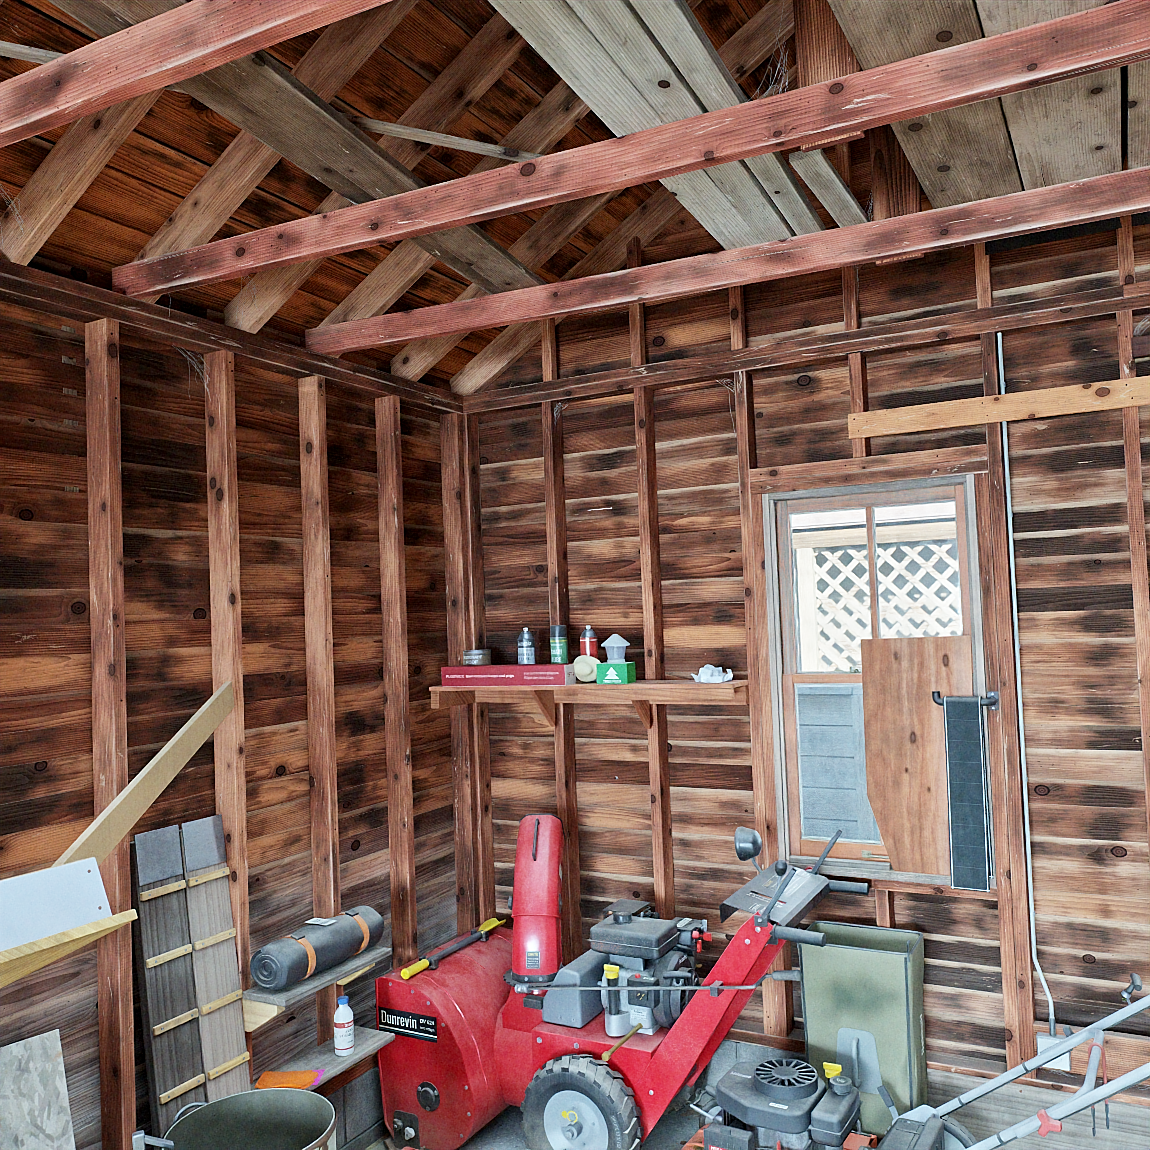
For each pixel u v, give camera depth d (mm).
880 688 3390
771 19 3231
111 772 2684
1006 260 3299
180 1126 2300
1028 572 3252
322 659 3411
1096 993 3141
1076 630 3184
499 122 3108
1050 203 2383
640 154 2054
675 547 3840
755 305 3704
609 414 3982
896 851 3322
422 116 2850
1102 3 1654
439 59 2781
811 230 2639
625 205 3826
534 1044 3332
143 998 2749
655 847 3754
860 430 3399
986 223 2449
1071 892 3181
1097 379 3167
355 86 2719
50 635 2639
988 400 3209
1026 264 3267
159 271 2737
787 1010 3529
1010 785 3181
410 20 2623
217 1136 2384
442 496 4189
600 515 3997
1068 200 2365
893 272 3469
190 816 3000
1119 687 3125
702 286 2801
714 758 3753
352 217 2415
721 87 1894
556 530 3989
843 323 3546
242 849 3043
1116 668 3131
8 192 2477
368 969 3336
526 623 4151
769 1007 3542
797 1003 3588
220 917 2988
